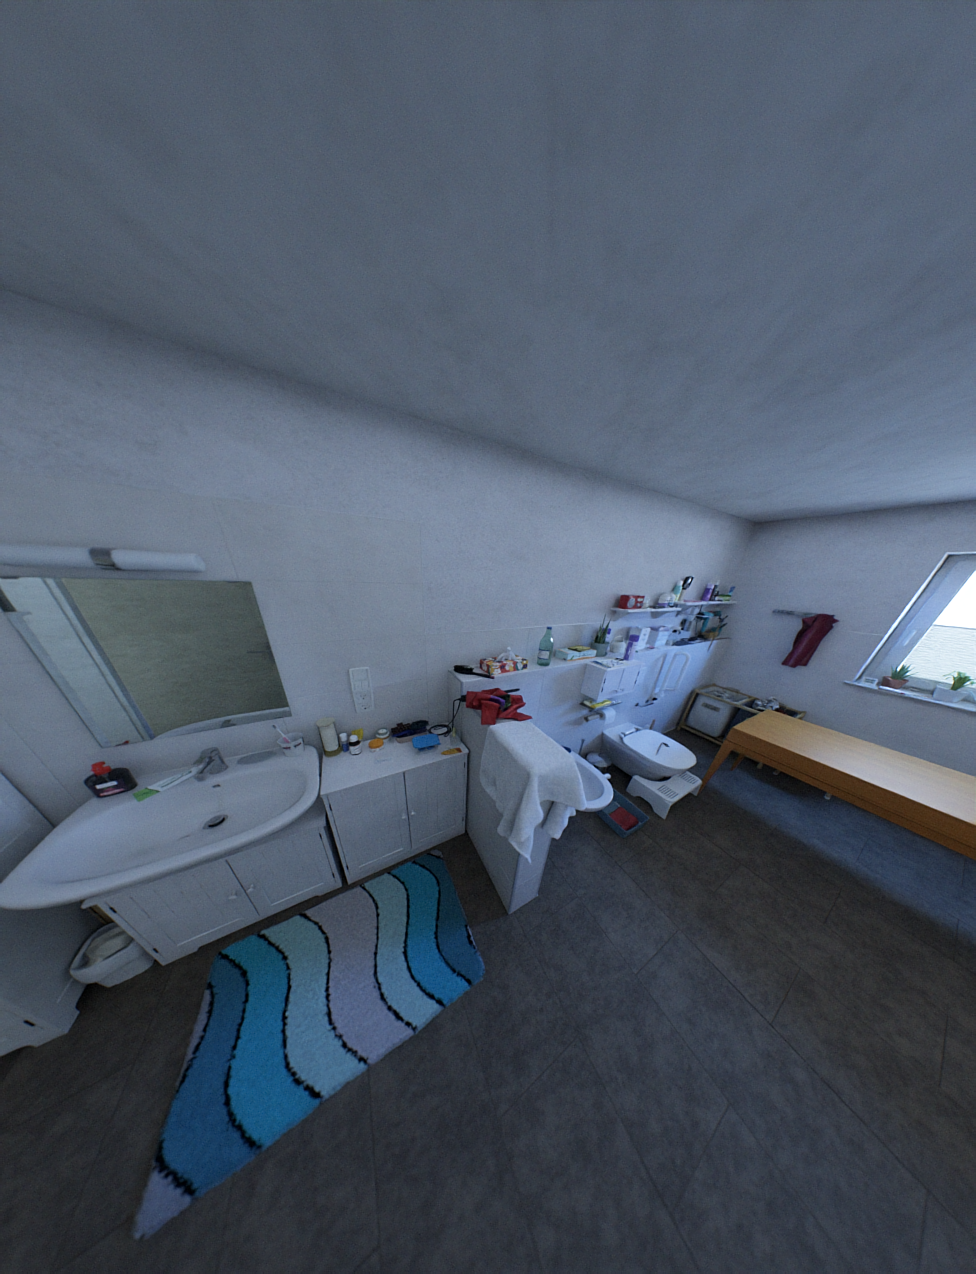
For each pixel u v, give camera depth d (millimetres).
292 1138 707
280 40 273
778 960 1084
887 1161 711
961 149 321
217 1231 605
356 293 521
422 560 1135
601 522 1499
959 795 1187
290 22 263
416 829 1346
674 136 321
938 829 1109
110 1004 905
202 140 340
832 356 615
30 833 843
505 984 988
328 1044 840
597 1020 917
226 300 547
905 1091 812
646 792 1779
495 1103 765
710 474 1313
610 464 1249
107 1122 716
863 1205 659
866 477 1266
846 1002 981
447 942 1083
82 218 424
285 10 258
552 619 1620
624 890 1304
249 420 764
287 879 1109
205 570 837
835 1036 906
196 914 981
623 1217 635
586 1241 611
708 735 2662
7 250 474
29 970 791
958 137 312
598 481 1384
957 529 1554
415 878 1301
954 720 1644
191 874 908
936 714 1692
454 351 648
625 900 1263
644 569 1833
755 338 578
